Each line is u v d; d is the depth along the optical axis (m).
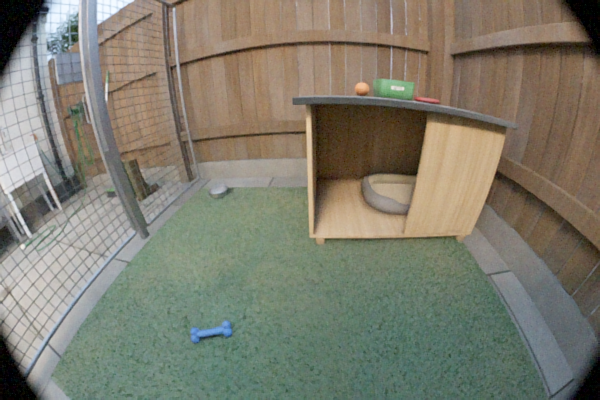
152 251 0.897
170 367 0.432
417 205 0.803
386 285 0.720
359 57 1.165
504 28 0.491
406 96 0.896
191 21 1.028
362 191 1.197
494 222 0.824
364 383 0.421
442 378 0.384
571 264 0.342
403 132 1.246
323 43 1.132
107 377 0.329
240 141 1.549
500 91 0.676
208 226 1.094
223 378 0.433
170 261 0.843
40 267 0.638
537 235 0.536
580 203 0.312
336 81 1.269
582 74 0.207
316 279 0.771
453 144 0.650
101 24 0.886
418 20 0.953
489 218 0.866
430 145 0.665
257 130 1.454
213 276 0.781
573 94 0.276
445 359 0.433
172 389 0.373
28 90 0.753
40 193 1.189
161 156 1.647
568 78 0.275
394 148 1.312
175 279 0.751
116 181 0.784
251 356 0.503
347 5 0.963
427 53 1.070
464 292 0.626
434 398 0.340
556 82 0.336
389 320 0.590
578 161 0.319
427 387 0.374
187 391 0.379
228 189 1.509
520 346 0.369
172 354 0.470
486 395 0.290
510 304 0.523
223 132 1.471
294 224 1.086
